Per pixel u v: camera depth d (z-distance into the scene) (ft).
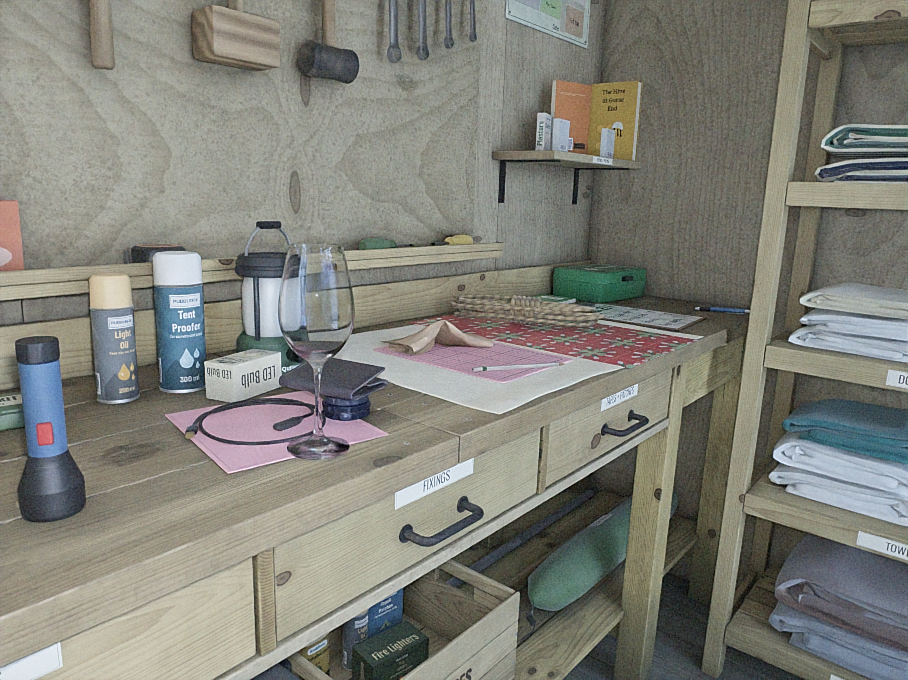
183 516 1.905
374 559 2.526
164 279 2.934
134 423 2.636
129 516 1.893
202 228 3.632
